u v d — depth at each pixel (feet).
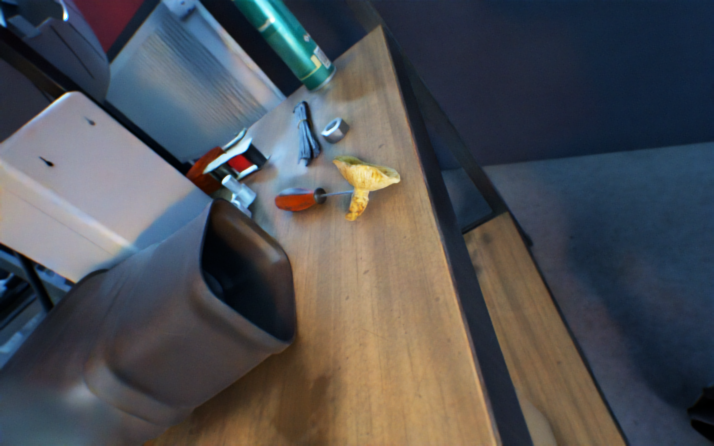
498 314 2.958
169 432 1.236
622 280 3.093
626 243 3.253
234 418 1.098
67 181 1.714
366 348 0.971
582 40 3.179
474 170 3.273
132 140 2.086
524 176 4.379
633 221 3.332
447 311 0.897
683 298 2.784
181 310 0.968
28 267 3.488
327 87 2.431
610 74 3.290
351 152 1.683
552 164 4.245
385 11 3.792
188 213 2.173
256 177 2.196
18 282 5.140
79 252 1.830
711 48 2.843
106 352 1.041
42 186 1.625
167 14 4.622
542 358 2.579
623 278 3.098
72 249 1.818
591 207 3.648
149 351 0.991
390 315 0.991
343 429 0.868
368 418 0.848
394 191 1.315
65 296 1.595
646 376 2.635
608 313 3.006
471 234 3.608
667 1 2.739
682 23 2.800
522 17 3.250
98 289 1.363
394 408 0.826
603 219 3.504
